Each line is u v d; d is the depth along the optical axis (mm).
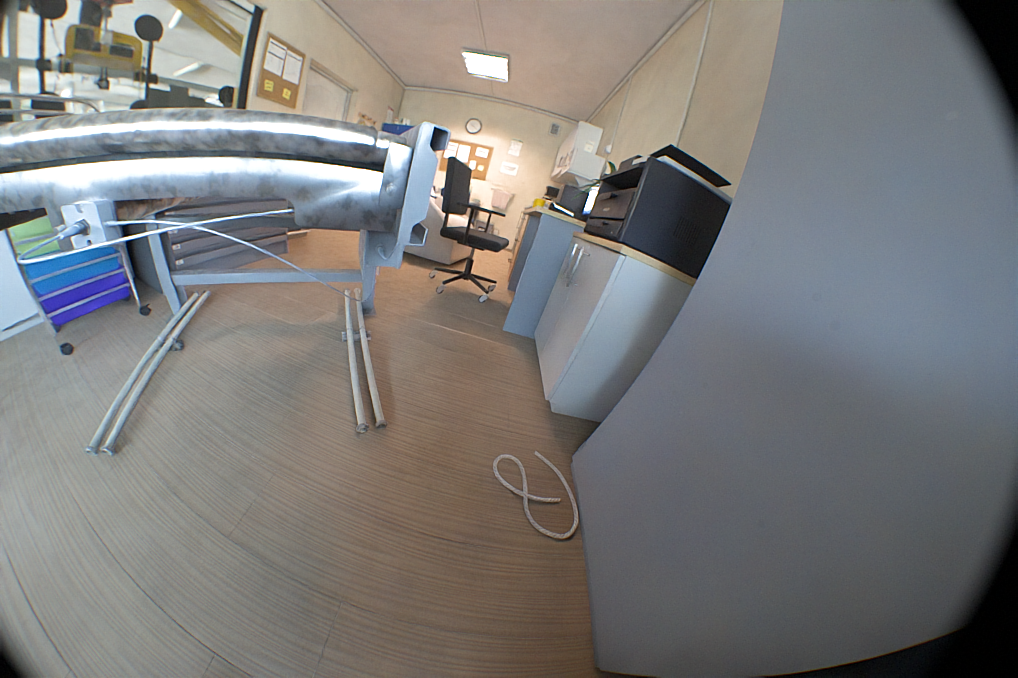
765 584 92
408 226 360
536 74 2155
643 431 425
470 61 2151
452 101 3221
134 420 310
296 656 149
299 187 253
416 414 744
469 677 189
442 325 1306
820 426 117
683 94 838
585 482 550
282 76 1270
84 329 357
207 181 181
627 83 1627
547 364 978
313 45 1330
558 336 945
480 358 1123
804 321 163
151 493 227
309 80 1663
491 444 713
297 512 377
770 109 182
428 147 298
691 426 312
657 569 235
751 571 115
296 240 2050
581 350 754
